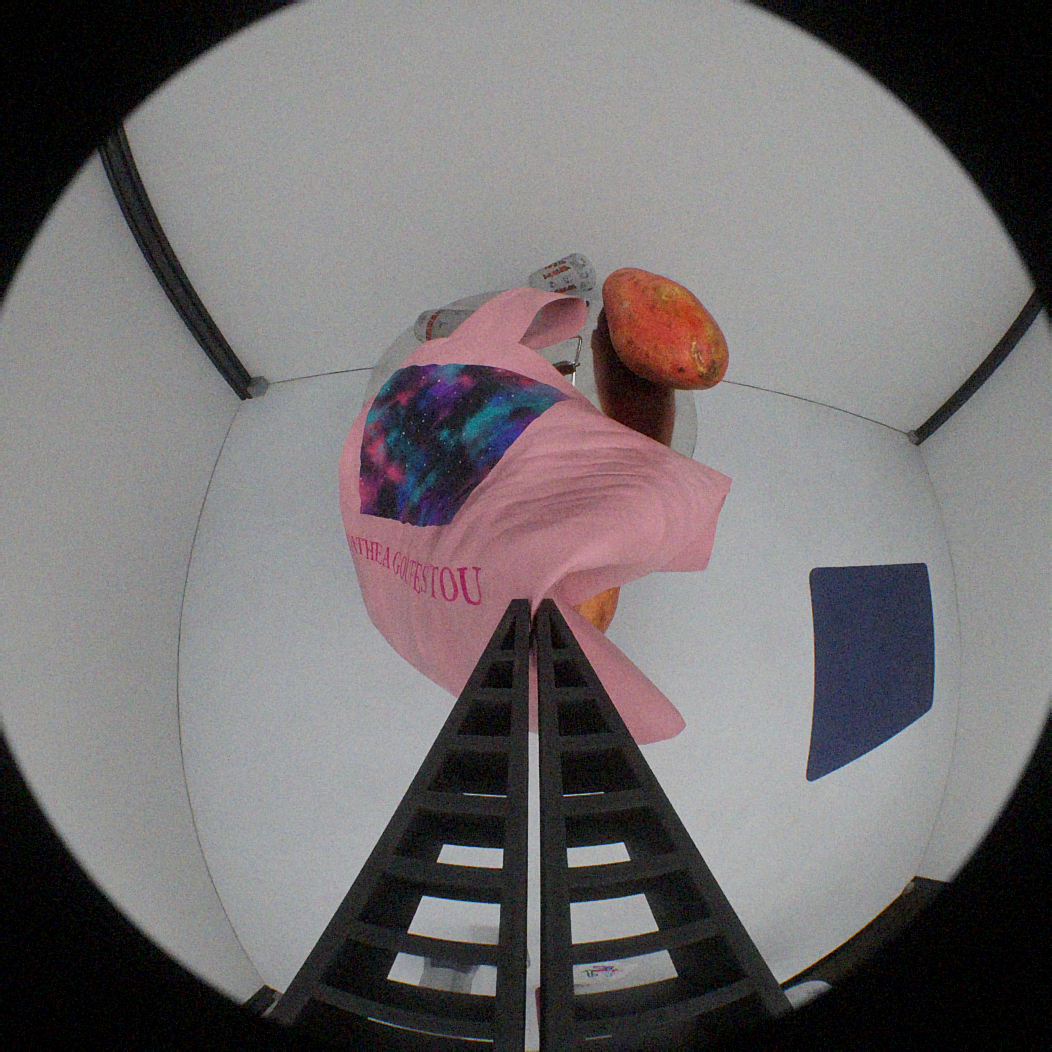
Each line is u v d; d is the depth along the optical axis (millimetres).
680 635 375
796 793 279
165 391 308
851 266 245
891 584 385
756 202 226
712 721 334
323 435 468
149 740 217
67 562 146
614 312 267
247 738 305
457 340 246
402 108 156
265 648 354
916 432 503
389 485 243
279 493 433
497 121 185
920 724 274
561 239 326
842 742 297
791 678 347
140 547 284
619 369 305
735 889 224
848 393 477
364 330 443
